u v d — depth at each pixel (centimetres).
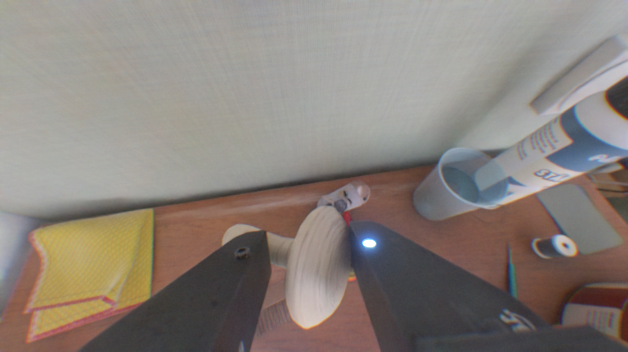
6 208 26.1
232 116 18.9
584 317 21.5
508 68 19.5
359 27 13.9
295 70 15.9
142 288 24.4
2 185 22.0
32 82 13.5
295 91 17.7
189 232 27.8
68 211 29.5
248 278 7.6
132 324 5.7
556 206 29.7
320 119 21.3
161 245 27.0
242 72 15.3
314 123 21.7
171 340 5.1
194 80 15.2
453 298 5.6
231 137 21.5
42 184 23.0
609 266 26.3
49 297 23.4
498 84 21.2
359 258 9.0
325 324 23.3
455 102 22.6
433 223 28.6
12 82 13.3
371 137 25.9
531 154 21.3
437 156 34.3
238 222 28.4
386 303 5.7
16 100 14.3
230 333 5.8
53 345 22.3
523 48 17.7
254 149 24.0
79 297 23.3
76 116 16.2
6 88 13.5
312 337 22.8
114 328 5.6
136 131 18.6
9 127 16.1
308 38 14.0
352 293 24.7
